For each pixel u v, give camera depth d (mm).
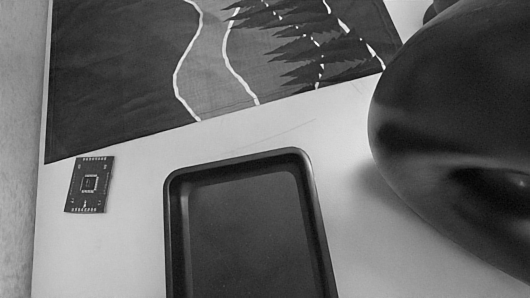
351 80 263
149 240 250
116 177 275
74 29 347
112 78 312
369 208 227
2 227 252
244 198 244
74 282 250
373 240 219
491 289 197
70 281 251
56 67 333
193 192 254
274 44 289
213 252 235
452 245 209
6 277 244
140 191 266
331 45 277
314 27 287
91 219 266
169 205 238
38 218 277
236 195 246
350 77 263
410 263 210
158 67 306
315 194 219
